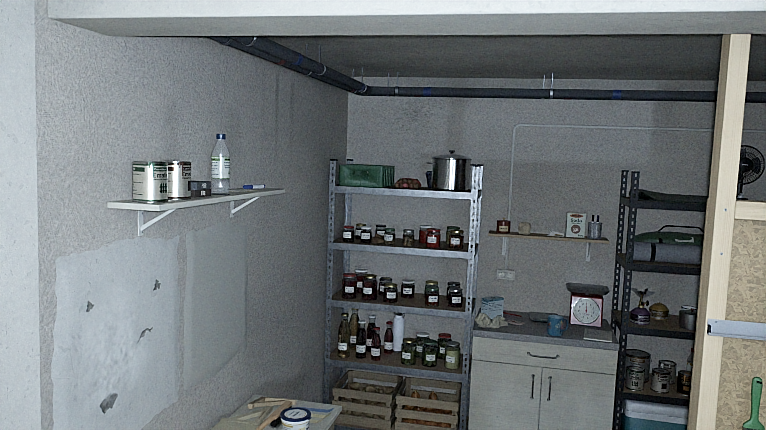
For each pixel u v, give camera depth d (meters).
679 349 3.857
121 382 1.911
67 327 1.667
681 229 3.796
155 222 2.050
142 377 2.018
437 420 3.815
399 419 3.872
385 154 4.155
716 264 1.555
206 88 2.326
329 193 3.815
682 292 3.825
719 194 1.540
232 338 2.649
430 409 3.898
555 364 3.521
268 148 2.922
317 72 2.892
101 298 1.796
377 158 4.170
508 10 1.300
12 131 1.401
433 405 3.812
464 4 1.318
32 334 1.494
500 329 3.607
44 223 1.571
